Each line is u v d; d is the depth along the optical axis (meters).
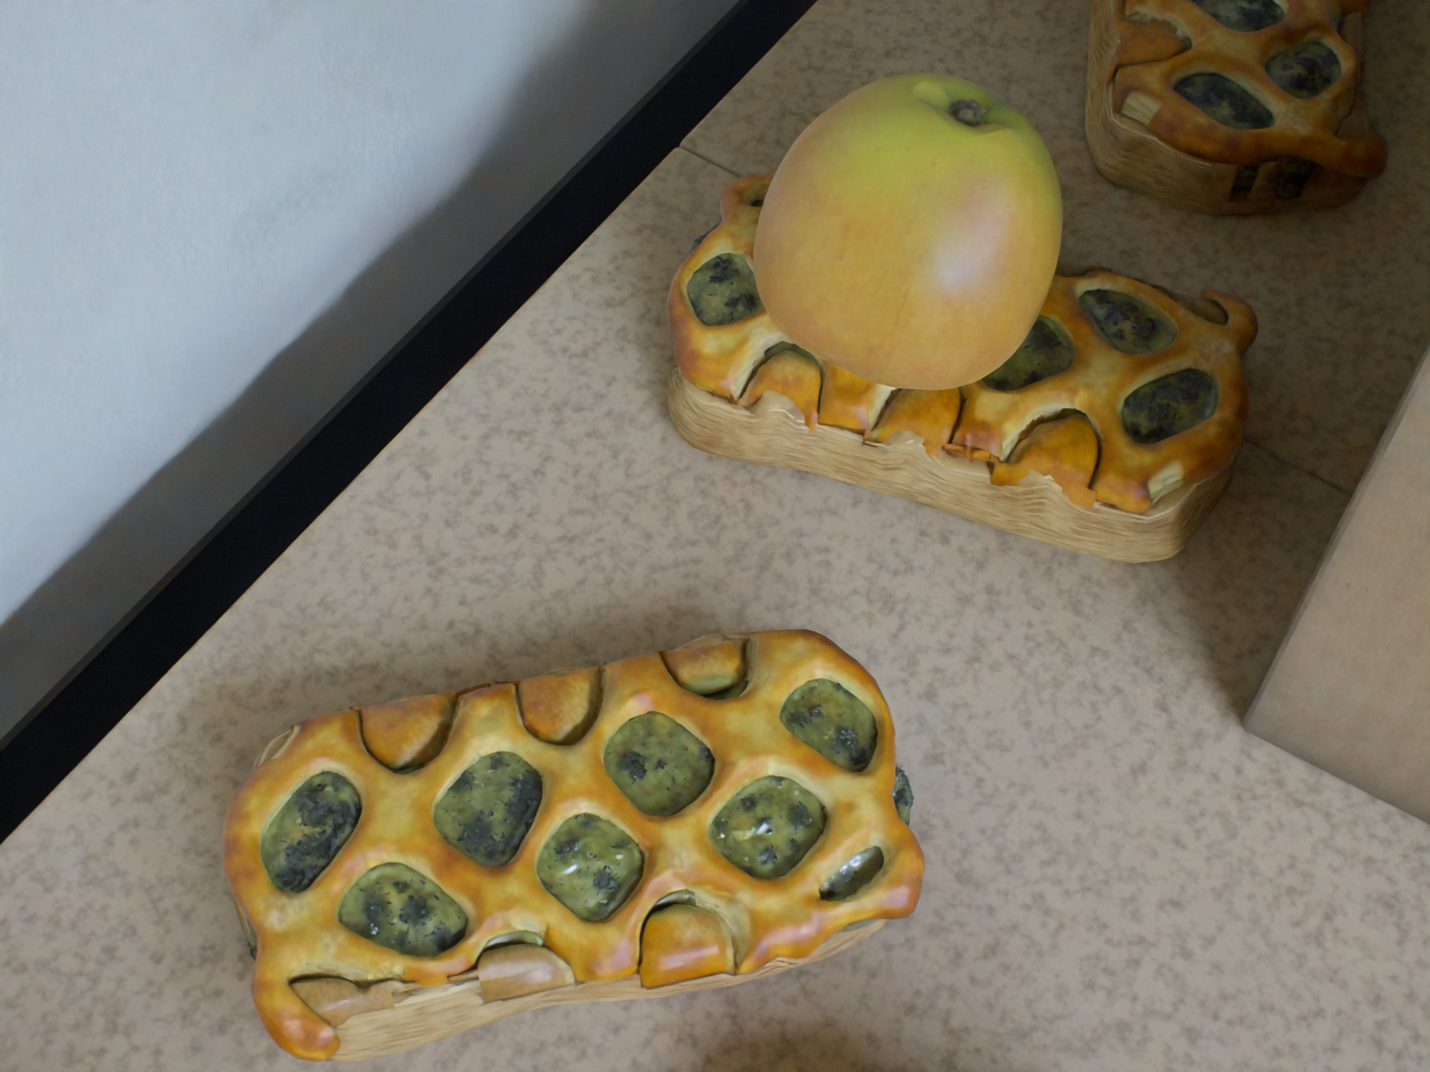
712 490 0.506
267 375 0.585
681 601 0.488
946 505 0.498
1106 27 0.581
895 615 0.487
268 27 0.505
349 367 0.623
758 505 0.504
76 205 0.476
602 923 0.417
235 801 0.428
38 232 0.470
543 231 0.682
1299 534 0.503
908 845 0.428
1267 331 0.538
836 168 0.449
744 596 0.489
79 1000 0.430
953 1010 0.434
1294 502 0.508
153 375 0.537
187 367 0.548
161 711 0.468
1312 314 0.542
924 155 0.443
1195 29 0.563
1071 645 0.484
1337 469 0.514
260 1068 0.423
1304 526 0.504
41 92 0.447
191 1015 0.429
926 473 0.495
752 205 0.530
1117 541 0.491
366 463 0.656
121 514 0.557
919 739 0.469
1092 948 0.442
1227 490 0.507
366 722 0.443
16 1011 0.429
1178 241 0.554
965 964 0.440
